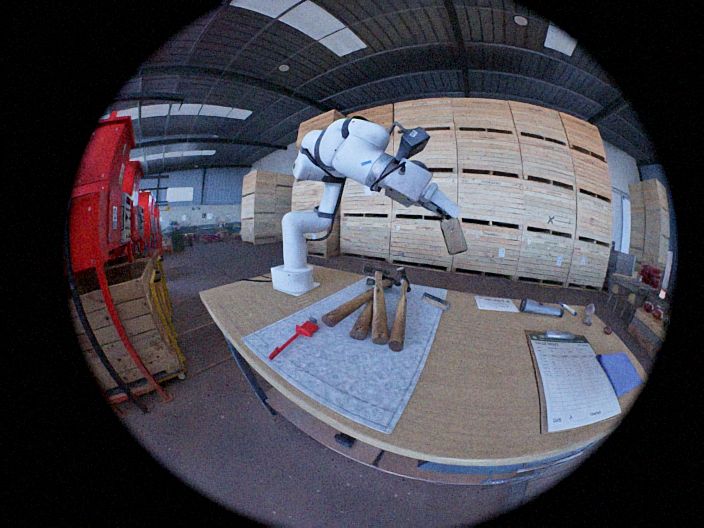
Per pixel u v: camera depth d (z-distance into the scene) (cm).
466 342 32.0
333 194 55.5
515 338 29.9
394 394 19.9
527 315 39.0
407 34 159.6
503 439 8.1
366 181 29.9
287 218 52.7
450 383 21.4
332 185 53.5
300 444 47.0
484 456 6.7
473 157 324.2
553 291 245.8
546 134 209.1
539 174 252.2
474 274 380.1
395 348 29.7
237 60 148.1
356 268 415.0
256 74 250.9
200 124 386.4
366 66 321.2
